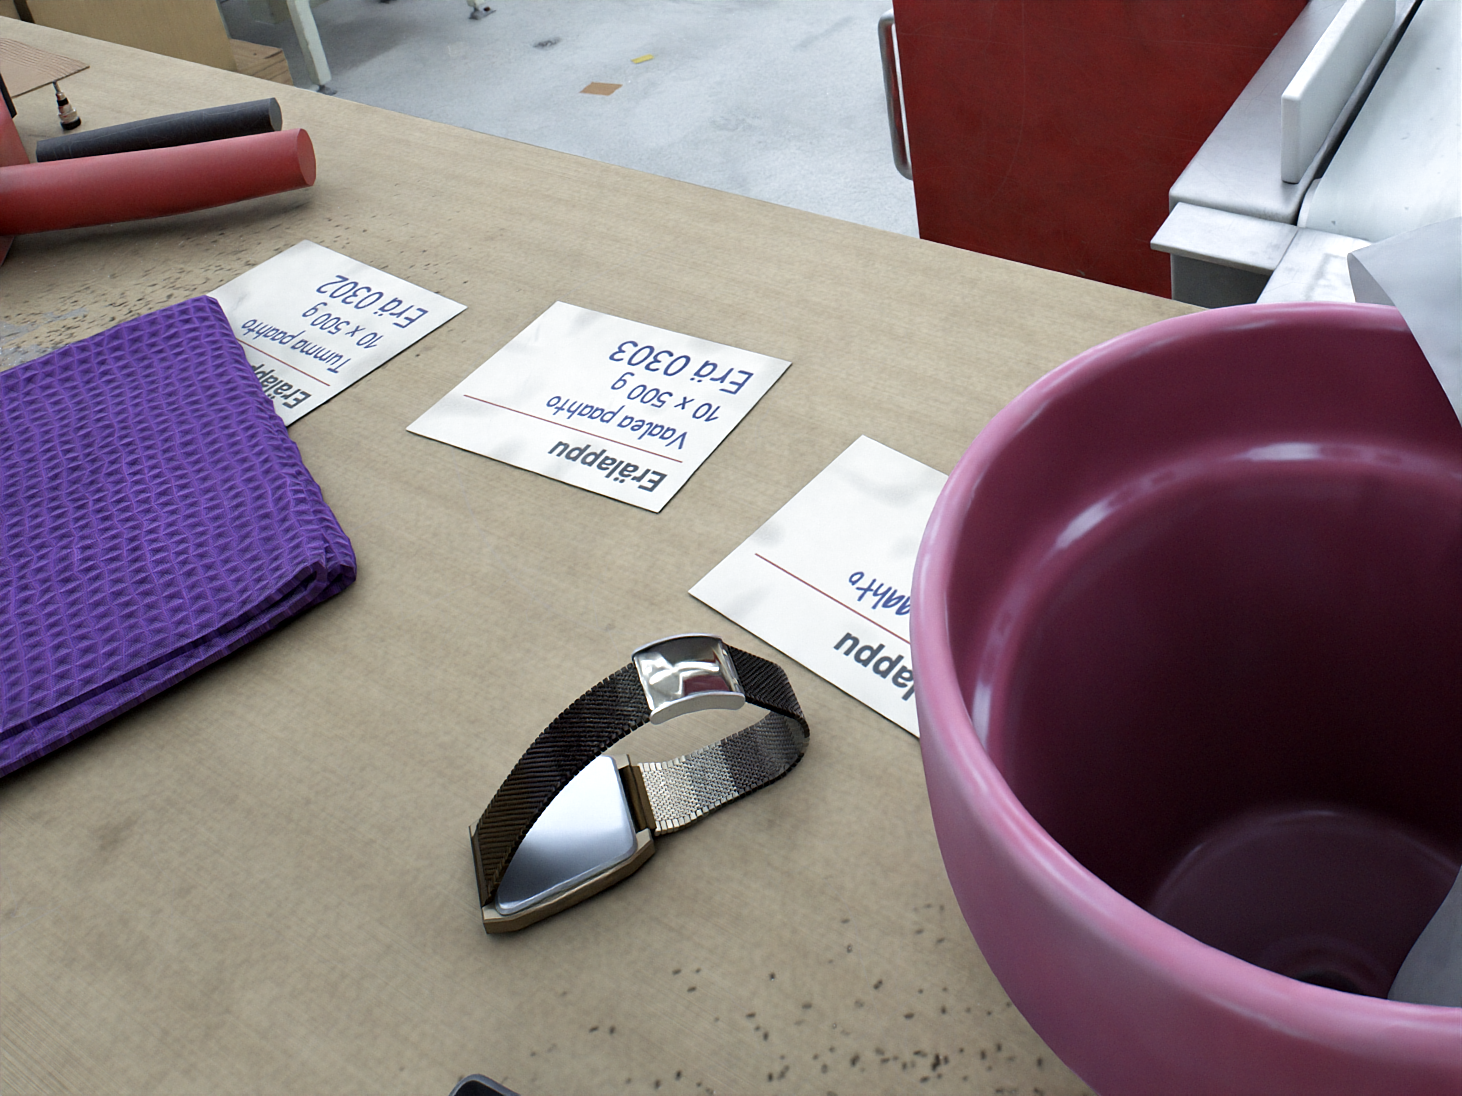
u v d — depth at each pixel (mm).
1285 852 288
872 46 2740
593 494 418
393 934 298
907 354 469
